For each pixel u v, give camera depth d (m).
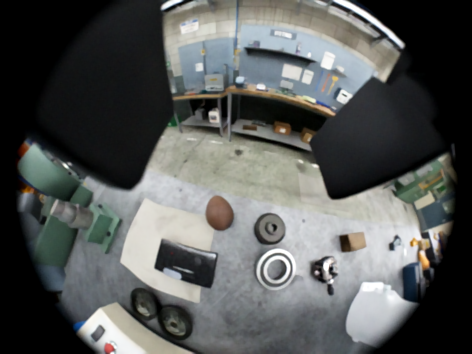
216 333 0.077
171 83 1.485
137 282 0.113
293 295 0.123
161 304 0.099
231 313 0.107
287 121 1.762
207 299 0.123
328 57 0.603
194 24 0.558
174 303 0.107
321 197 1.187
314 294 0.116
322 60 0.680
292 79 1.101
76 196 0.175
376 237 0.157
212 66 1.186
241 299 0.126
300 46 0.616
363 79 0.539
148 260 0.149
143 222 0.197
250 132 1.666
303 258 0.169
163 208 0.224
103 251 0.119
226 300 0.124
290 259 0.158
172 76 1.333
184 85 1.536
